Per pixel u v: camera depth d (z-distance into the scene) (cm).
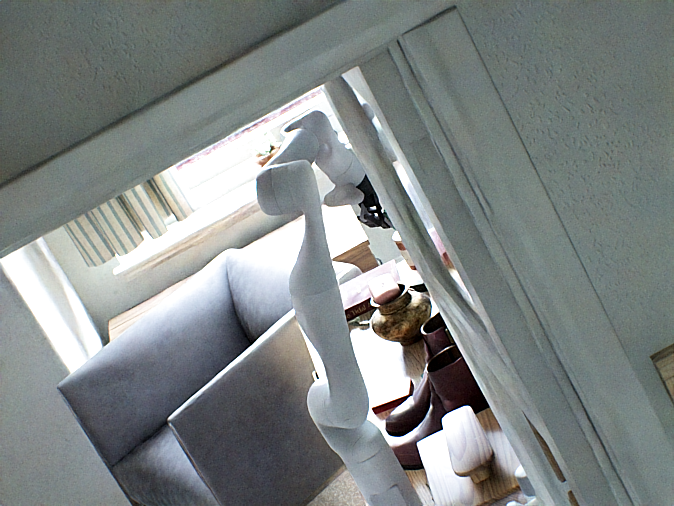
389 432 372.1
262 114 185.0
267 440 462.8
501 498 315.0
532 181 187.6
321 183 597.1
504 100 185.8
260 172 324.5
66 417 524.5
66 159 178.9
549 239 190.1
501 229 189.8
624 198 191.7
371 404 387.2
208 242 597.9
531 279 192.2
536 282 192.4
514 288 196.2
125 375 505.6
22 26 175.4
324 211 584.7
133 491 507.4
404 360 402.1
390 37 180.6
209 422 453.2
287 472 467.1
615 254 193.8
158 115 178.8
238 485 459.3
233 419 456.9
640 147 190.0
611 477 206.2
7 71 176.7
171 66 179.1
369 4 178.4
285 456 466.4
